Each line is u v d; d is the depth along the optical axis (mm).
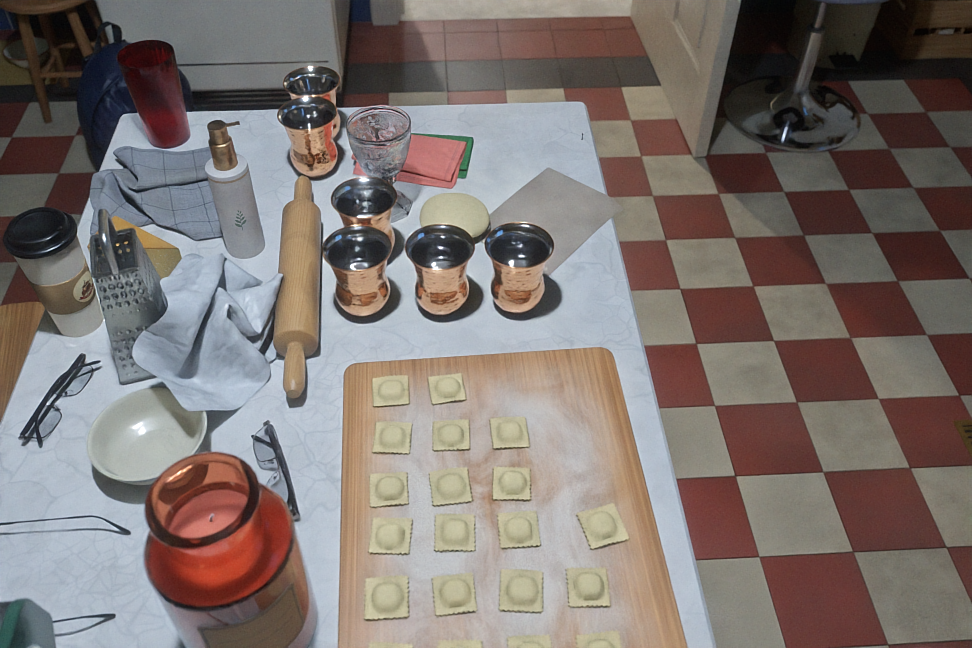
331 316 1208
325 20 2683
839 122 2932
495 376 1112
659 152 2853
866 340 2301
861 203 2684
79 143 2863
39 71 2825
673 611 902
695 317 2353
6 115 2968
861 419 2126
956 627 1773
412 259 1132
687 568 956
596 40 3332
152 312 1072
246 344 1099
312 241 1241
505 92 3087
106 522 989
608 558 942
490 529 964
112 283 1031
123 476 1011
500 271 1145
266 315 1138
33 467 1038
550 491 998
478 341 1179
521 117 1536
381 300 1178
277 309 1154
